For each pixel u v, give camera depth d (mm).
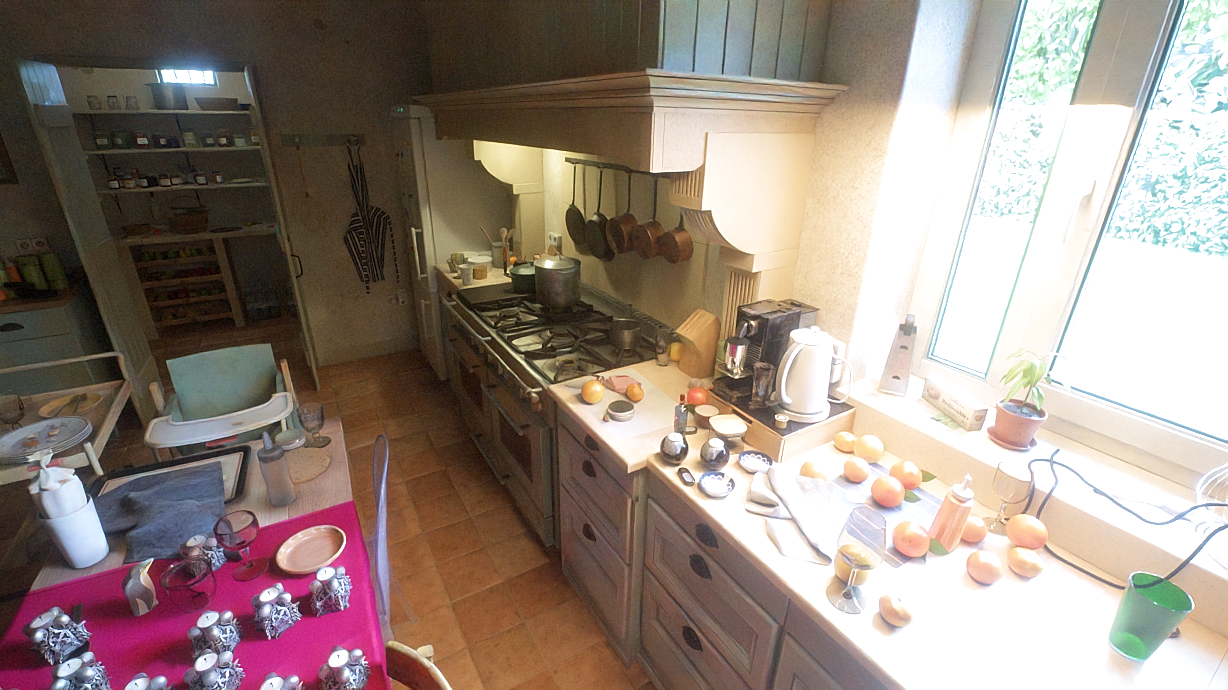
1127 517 1124
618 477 1623
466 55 2350
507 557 2315
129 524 1370
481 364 2554
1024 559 1108
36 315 2694
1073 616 1029
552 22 1631
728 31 1311
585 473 1760
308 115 3457
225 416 1872
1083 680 906
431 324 3657
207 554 1263
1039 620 1020
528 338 2411
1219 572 980
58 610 1064
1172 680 904
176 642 1100
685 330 1933
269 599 1110
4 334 2651
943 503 1164
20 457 1631
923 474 1390
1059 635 989
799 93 1426
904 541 1146
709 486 1381
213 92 4374
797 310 1584
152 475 1565
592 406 1769
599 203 2636
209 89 4353
